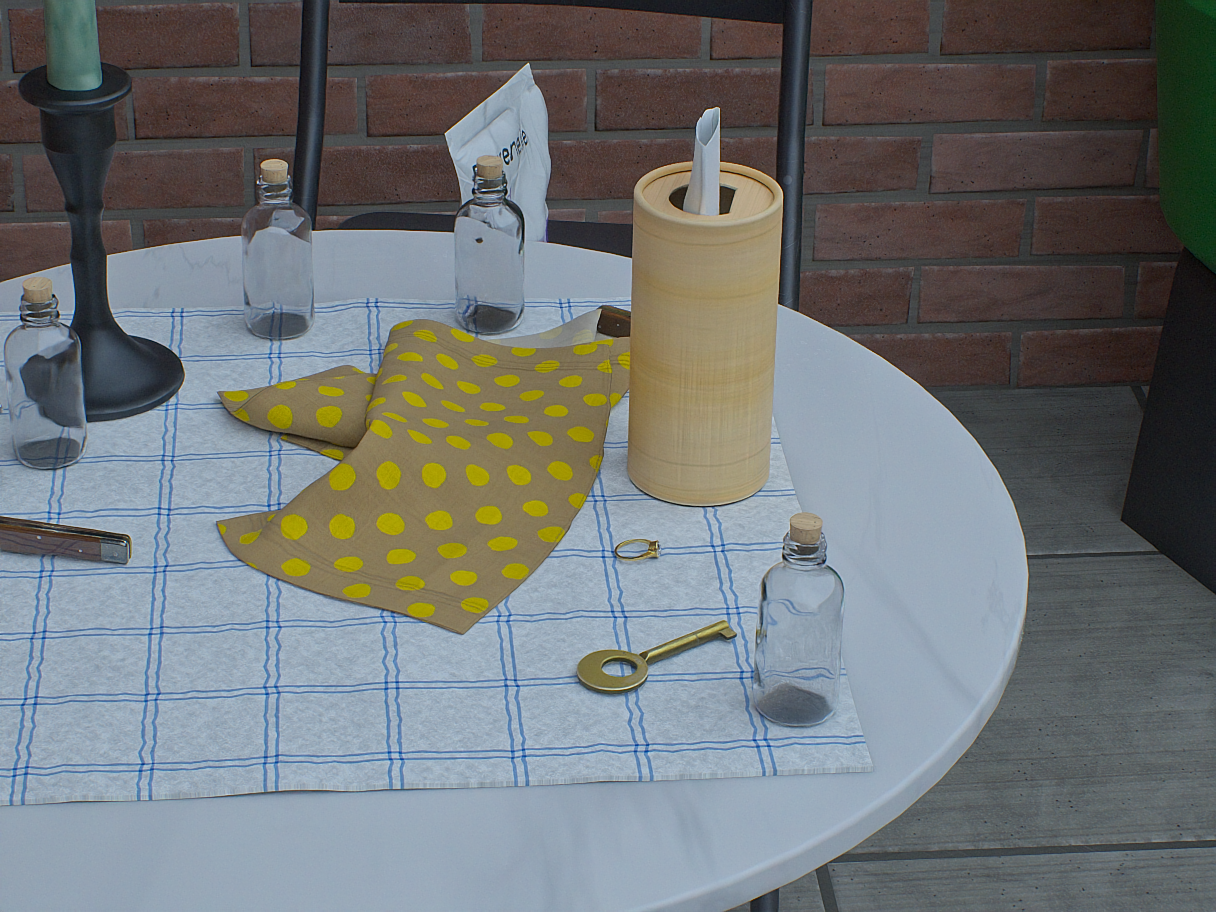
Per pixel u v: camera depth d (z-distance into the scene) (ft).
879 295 10.364
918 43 9.927
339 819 4.450
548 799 4.500
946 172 10.156
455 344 5.626
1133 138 10.158
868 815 4.497
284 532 5.035
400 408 5.283
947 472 5.355
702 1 8.058
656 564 5.051
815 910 8.077
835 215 10.205
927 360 10.506
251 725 4.629
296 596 4.939
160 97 9.782
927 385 10.555
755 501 5.229
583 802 4.495
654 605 4.942
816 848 4.432
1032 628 9.285
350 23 9.716
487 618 4.900
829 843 4.450
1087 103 10.081
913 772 4.576
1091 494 9.986
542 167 7.463
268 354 5.665
